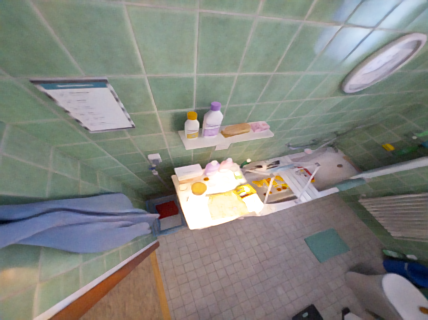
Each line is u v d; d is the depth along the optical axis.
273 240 1.733
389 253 1.759
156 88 0.454
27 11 0.250
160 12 0.295
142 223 0.811
